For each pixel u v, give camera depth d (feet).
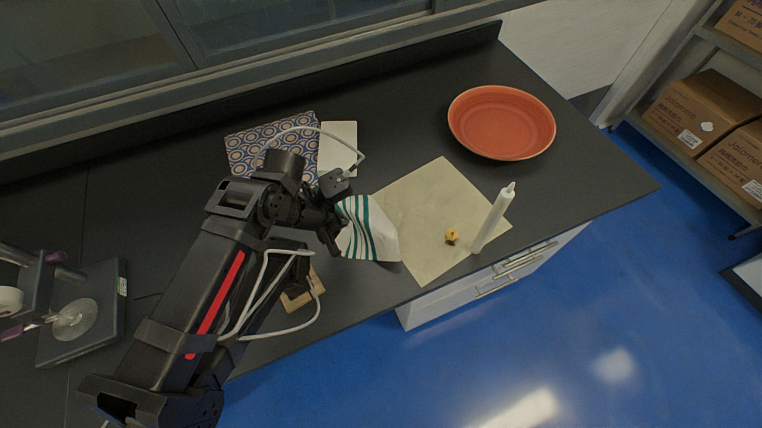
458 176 2.549
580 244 5.204
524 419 3.983
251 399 4.191
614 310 4.640
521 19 3.515
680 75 6.049
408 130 2.839
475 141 2.696
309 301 2.059
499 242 2.236
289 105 3.065
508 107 2.873
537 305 4.712
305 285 1.957
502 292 4.830
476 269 2.141
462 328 4.575
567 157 2.620
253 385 4.276
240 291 1.472
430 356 4.395
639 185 2.452
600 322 4.559
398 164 2.637
